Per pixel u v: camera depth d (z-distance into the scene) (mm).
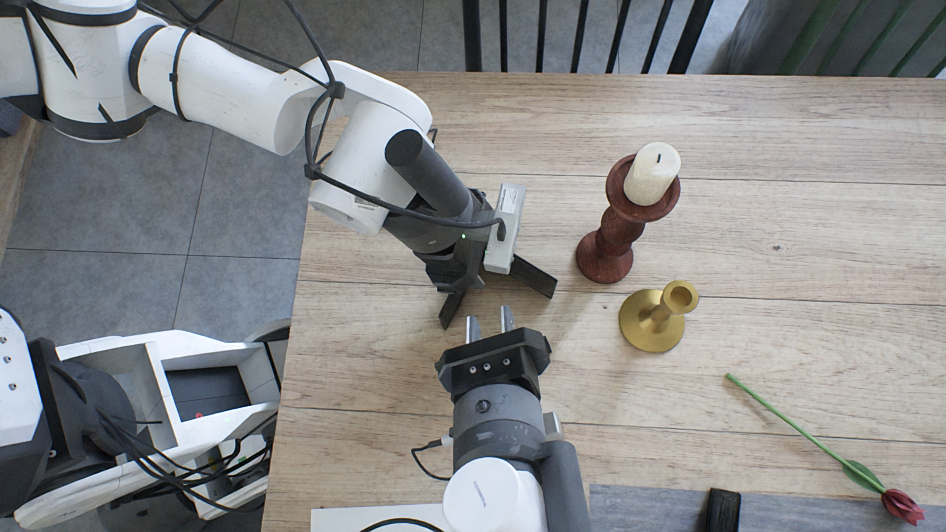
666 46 1749
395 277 800
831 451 690
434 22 1827
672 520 688
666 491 697
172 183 1716
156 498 1115
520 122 859
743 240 784
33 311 1624
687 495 694
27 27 476
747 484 695
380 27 1835
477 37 1005
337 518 711
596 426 725
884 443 699
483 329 771
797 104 839
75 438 558
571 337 760
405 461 727
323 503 719
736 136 830
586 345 756
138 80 493
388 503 714
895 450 696
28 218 1712
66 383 586
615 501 698
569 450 504
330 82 476
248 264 1625
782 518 681
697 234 791
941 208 780
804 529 676
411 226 538
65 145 1779
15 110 1700
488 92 877
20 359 482
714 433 714
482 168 840
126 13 467
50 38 447
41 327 1608
